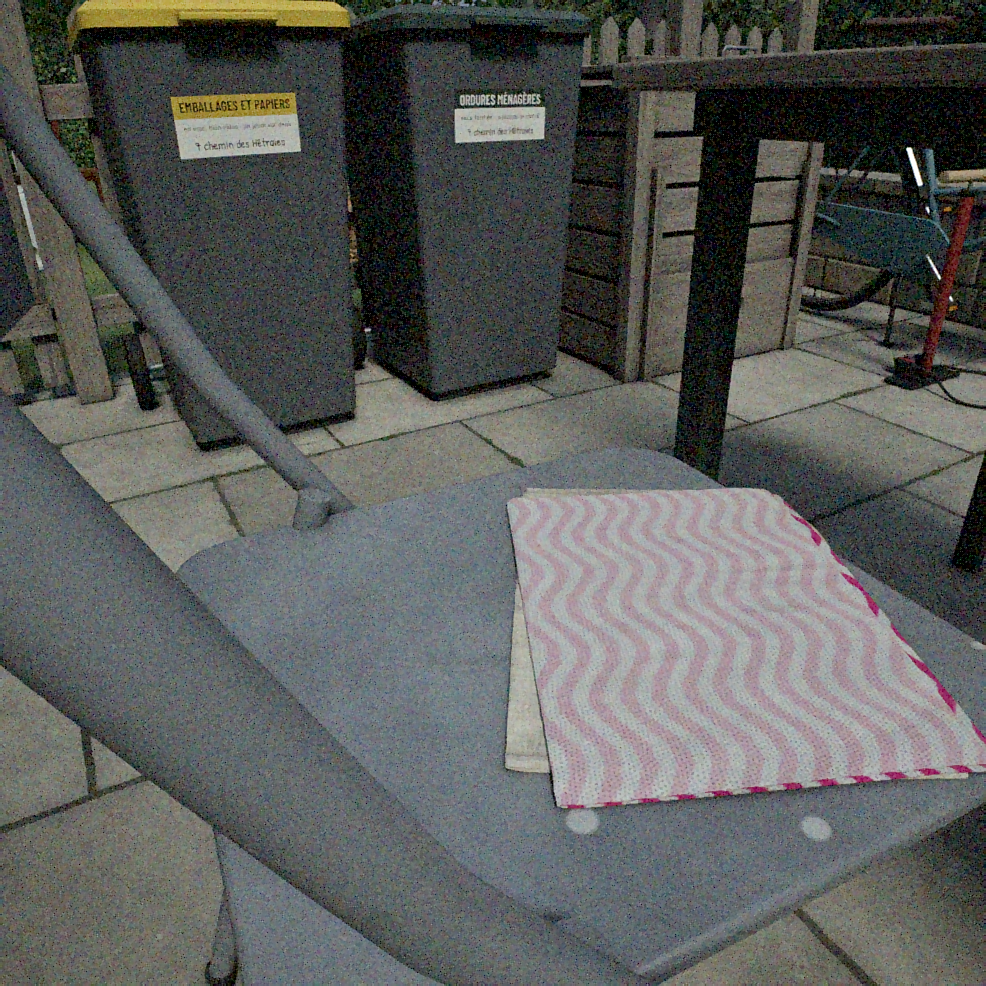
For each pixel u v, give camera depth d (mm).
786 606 403
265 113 1446
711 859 273
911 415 1840
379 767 316
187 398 1629
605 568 440
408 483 1558
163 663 90
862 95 508
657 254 1926
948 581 1202
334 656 381
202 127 1402
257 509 1471
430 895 133
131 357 1873
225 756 98
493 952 149
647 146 1806
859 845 276
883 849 277
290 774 106
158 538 1378
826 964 665
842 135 530
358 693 357
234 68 1384
